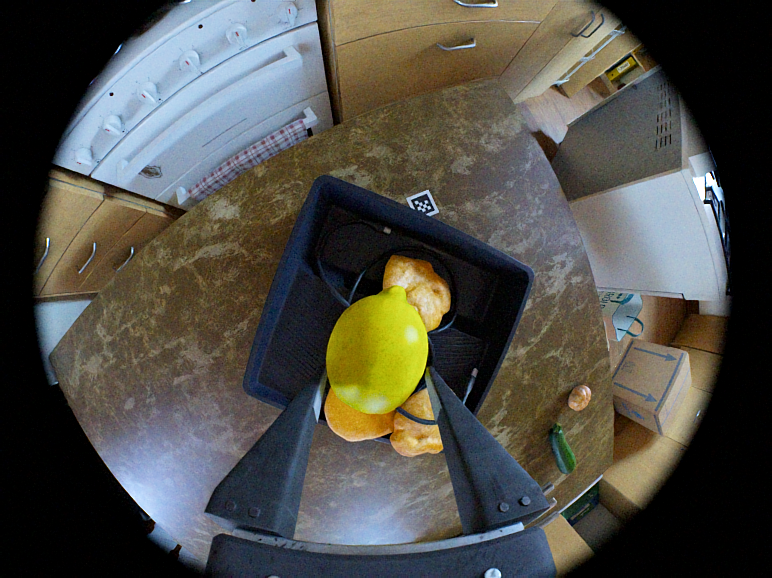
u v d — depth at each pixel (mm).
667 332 1406
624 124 573
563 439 369
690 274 412
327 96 524
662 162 357
